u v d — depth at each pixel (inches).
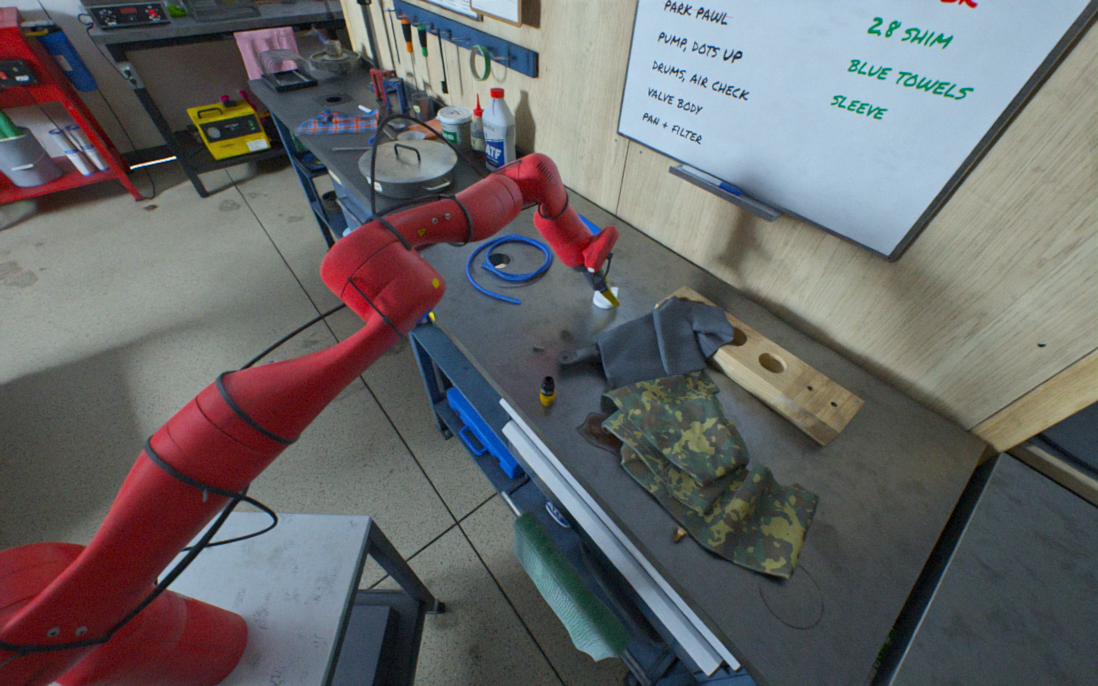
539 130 47.27
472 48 45.14
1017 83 19.25
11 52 81.16
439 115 51.32
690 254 38.86
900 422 27.74
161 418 65.27
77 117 91.64
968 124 21.04
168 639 17.77
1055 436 27.45
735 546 21.81
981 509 23.95
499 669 46.08
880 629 19.83
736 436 25.75
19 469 59.06
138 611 14.53
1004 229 22.16
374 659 36.34
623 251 39.54
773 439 26.52
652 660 40.80
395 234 16.91
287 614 23.70
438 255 38.08
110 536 13.26
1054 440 27.24
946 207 23.54
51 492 57.09
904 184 24.06
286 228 100.79
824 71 24.53
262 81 69.33
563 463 25.86
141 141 116.25
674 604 24.96
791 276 32.34
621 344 29.04
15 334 75.56
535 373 29.38
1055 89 18.85
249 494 57.89
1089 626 20.23
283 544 26.14
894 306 27.81
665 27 30.51
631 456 24.41
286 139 75.94
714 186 31.77
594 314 33.62
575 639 38.01
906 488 24.64
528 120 47.95
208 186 112.53
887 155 24.06
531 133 48.60
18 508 55.54
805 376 27.81
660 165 36.94
